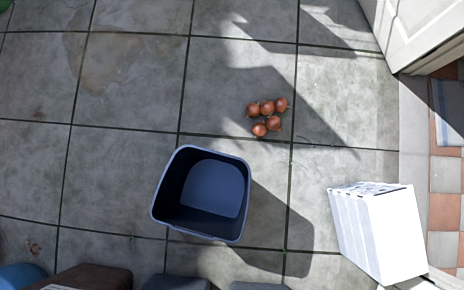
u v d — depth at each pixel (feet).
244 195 3.951
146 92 4.514
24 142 4.392
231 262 4.176
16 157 4.357
